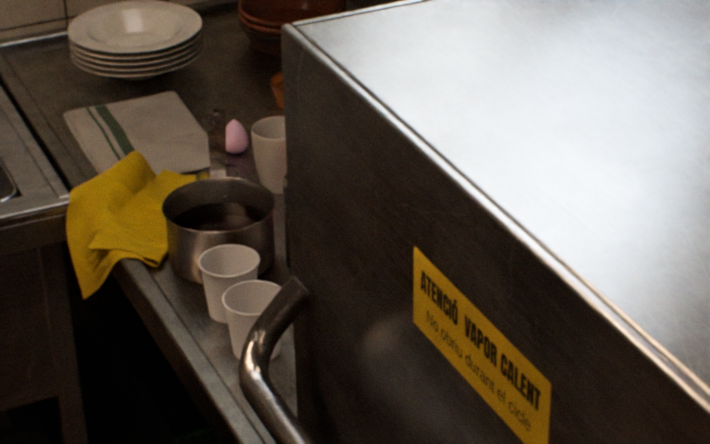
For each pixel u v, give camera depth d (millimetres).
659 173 1093
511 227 1033
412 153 1146
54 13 2954
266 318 1439
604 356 950
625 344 923
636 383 921
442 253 1137
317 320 1428
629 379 928
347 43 1303
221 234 2133
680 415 883
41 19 2948
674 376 883
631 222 1034
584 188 1076
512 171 1100
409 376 1251
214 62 2843
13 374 2479
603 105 1190
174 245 2179
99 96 2727
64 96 2731
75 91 2748
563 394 1011
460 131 1157
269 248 2200
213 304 2085
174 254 2189
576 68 1250
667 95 1203
